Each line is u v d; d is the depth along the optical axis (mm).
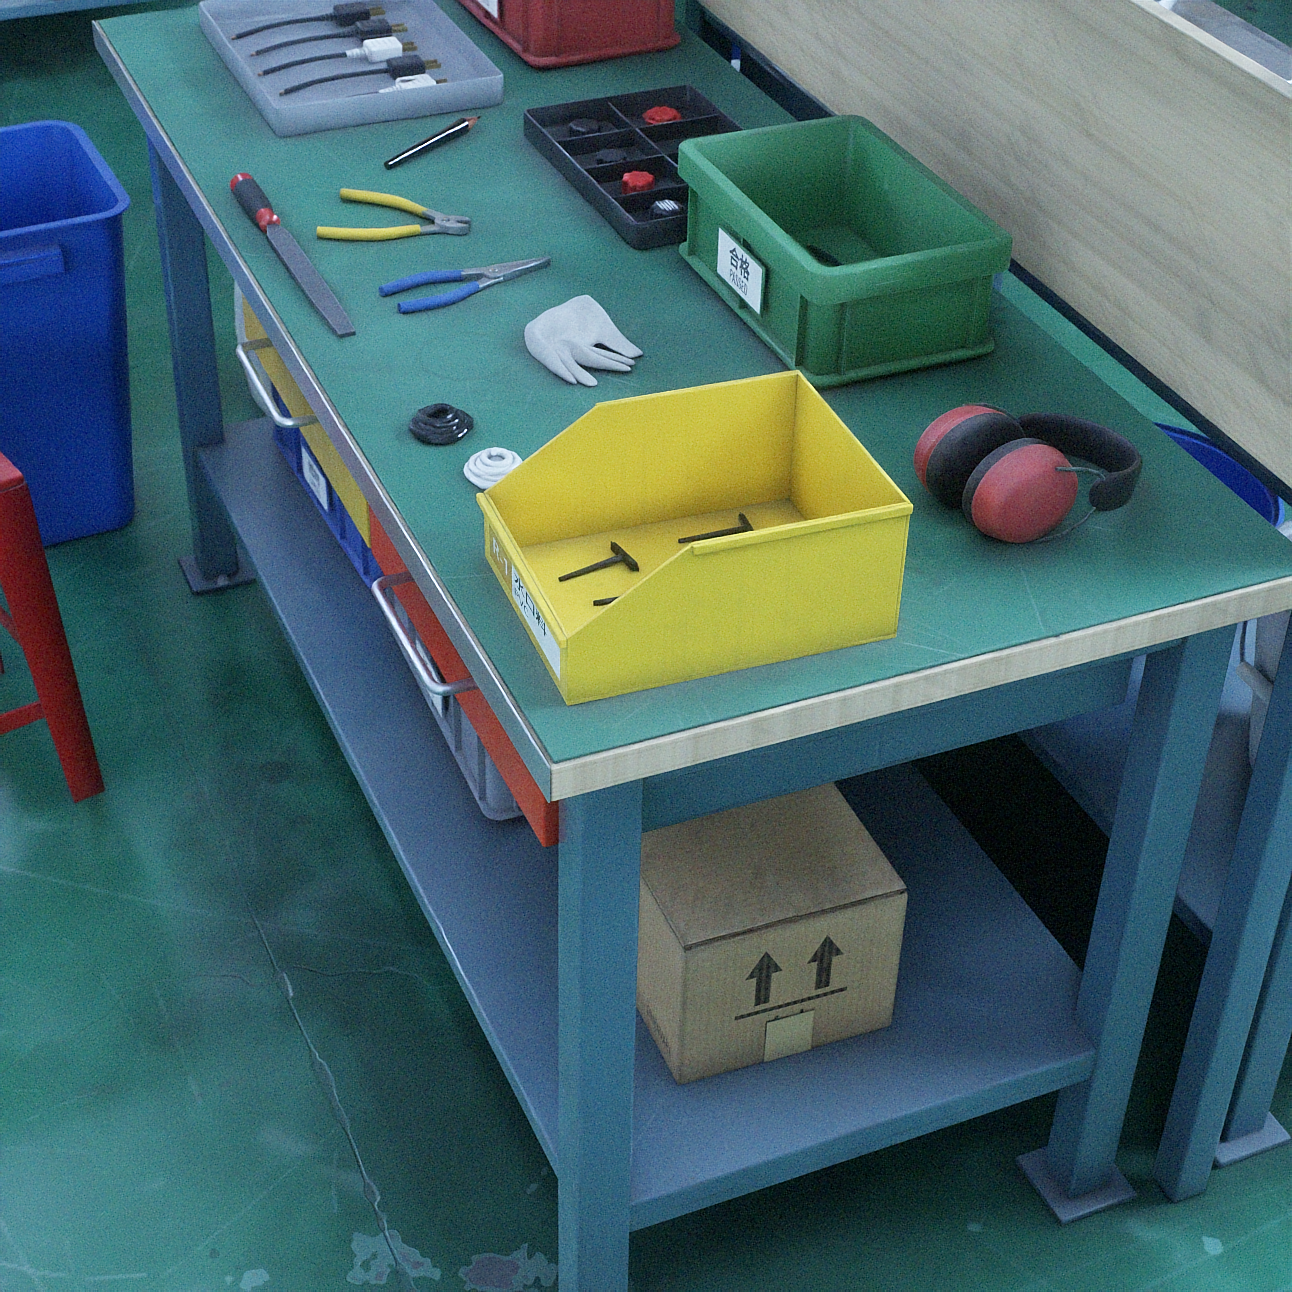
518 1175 2220
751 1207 2194
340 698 2481
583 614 1658
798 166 2133
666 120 2368
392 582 1865
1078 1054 2071
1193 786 1896
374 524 1977
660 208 2185
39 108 4329
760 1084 2033
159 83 2465
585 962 1709
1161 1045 2382
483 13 2599
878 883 1995
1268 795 1900
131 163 4131
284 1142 2247
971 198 2161
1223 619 1723
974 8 2077
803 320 1919
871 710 1619
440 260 2129
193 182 2266
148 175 4089
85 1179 2201
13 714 2552
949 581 1711
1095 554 1746
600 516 1738
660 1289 2112
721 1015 1993
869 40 2279
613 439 1700
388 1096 2300
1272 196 1732
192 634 2942
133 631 2944
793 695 1591
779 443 1759
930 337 1958
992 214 2131
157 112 2400
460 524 1760
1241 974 2019
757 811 2070
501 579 1687
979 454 1758
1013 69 2038
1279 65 2389
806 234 2170
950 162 2182
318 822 2644
